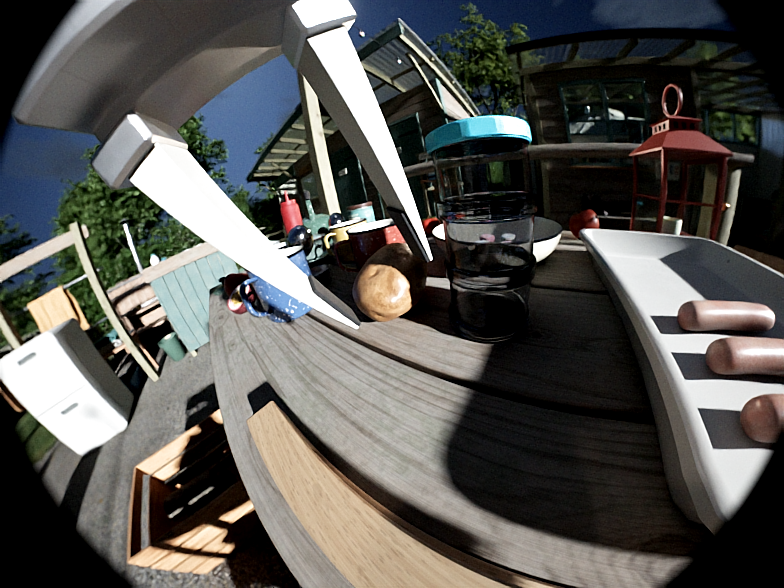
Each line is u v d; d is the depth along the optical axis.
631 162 1.047
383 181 0.071
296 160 4.430
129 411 0.436
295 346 0.175
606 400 0.060
